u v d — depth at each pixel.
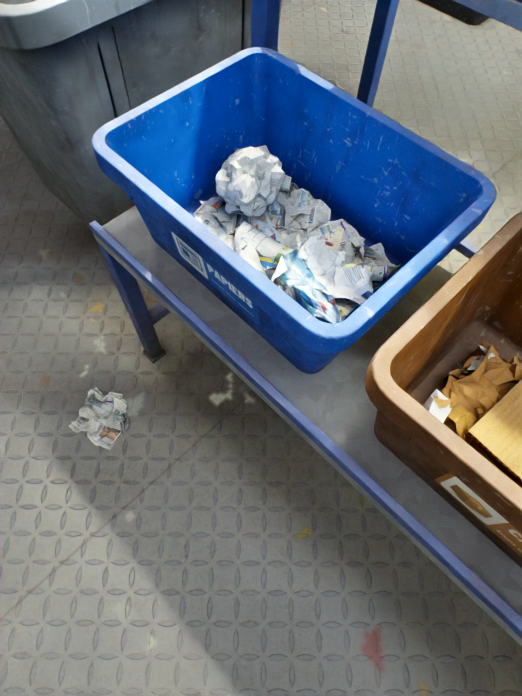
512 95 1.524
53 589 0.818
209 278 0.593
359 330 0.426
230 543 0.859
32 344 1.051
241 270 0.450
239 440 0.952
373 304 0.434
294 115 0.652
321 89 0.596
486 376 0.549
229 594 0.819
